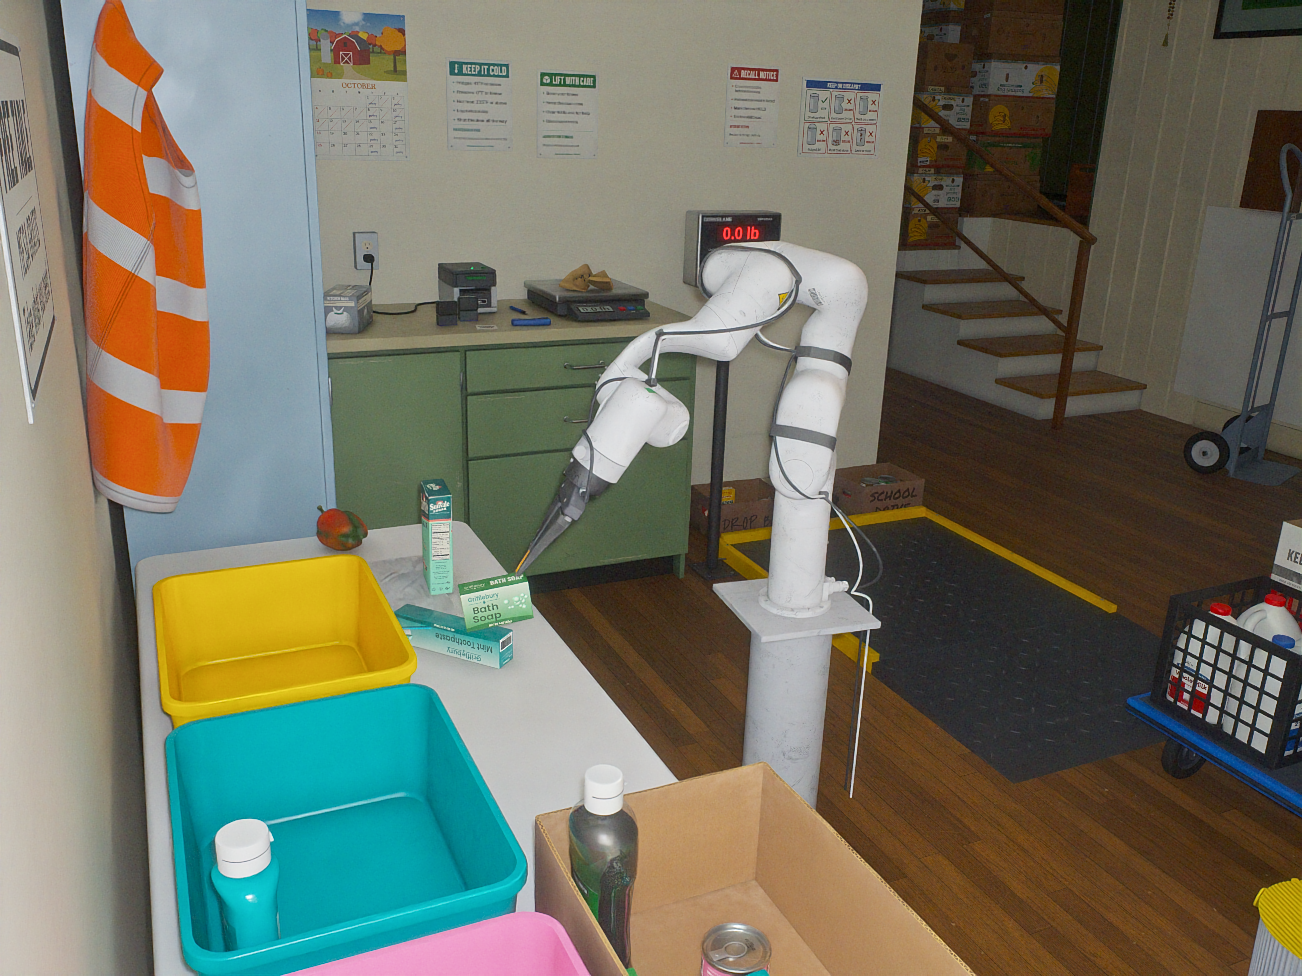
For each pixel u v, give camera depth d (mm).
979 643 3331
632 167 3826
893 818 2543
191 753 1188
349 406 3110
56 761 797
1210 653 2520
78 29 1767
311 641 1650
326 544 1999
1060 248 6775
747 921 1115
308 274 2031
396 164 3493
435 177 3556
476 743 1426
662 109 3808
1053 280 6855
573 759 1398
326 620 1652
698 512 4232
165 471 1665
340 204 3459
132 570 2058
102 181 1521
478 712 1499
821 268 1651
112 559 1962
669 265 3998
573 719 1490
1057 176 9150
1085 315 6652
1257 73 5492
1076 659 3277
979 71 7006
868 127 4167
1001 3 6778
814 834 1058
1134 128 6190
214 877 907
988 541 4087
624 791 1336
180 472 1715
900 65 4149
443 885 1157
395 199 3524
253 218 1962
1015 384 6166
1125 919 2242
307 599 1632
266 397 2066
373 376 3113
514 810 1292
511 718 1487
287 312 2035
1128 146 6236
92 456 1618
